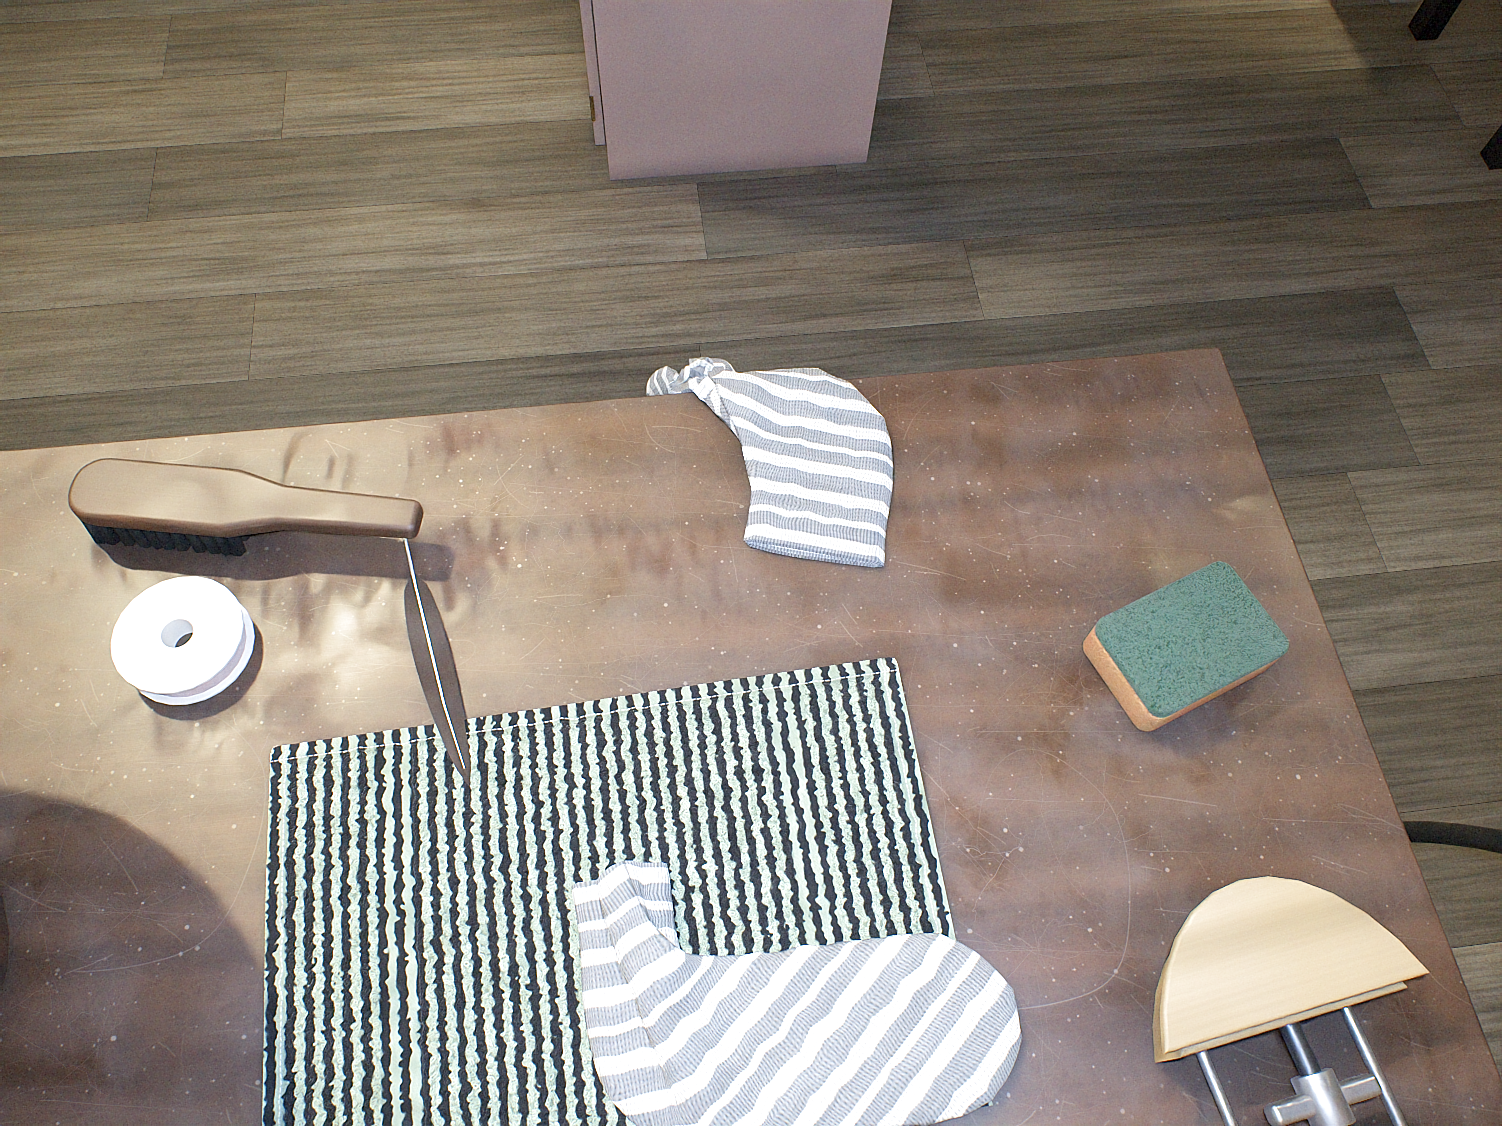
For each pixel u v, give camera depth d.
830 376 0.758
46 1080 0.563
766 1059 0.565
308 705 0.654
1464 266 2.049
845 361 1.916
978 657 0.679
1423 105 2.235
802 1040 0.569
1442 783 1.612
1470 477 1.846
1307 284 2.020
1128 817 0.638
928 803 0.639
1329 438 1.873
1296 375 1.929
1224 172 2.138
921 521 0.720
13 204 2.021
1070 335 1.954
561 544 0.706
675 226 2.041
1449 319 1.993
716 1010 0.572
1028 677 0.674
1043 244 2.045
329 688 0.659
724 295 1.973
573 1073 0.567
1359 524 1.800
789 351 1.922
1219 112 2.210
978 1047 0.569
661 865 0.601
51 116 2.120
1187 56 2.280
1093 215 2.080
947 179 2.111
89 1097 0.561
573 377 1.886
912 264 2.016
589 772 0.637
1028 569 0.707
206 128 2.117
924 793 0.637
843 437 0.737
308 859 0.611
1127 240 2.055
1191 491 0.736
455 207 2.047
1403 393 1.918
